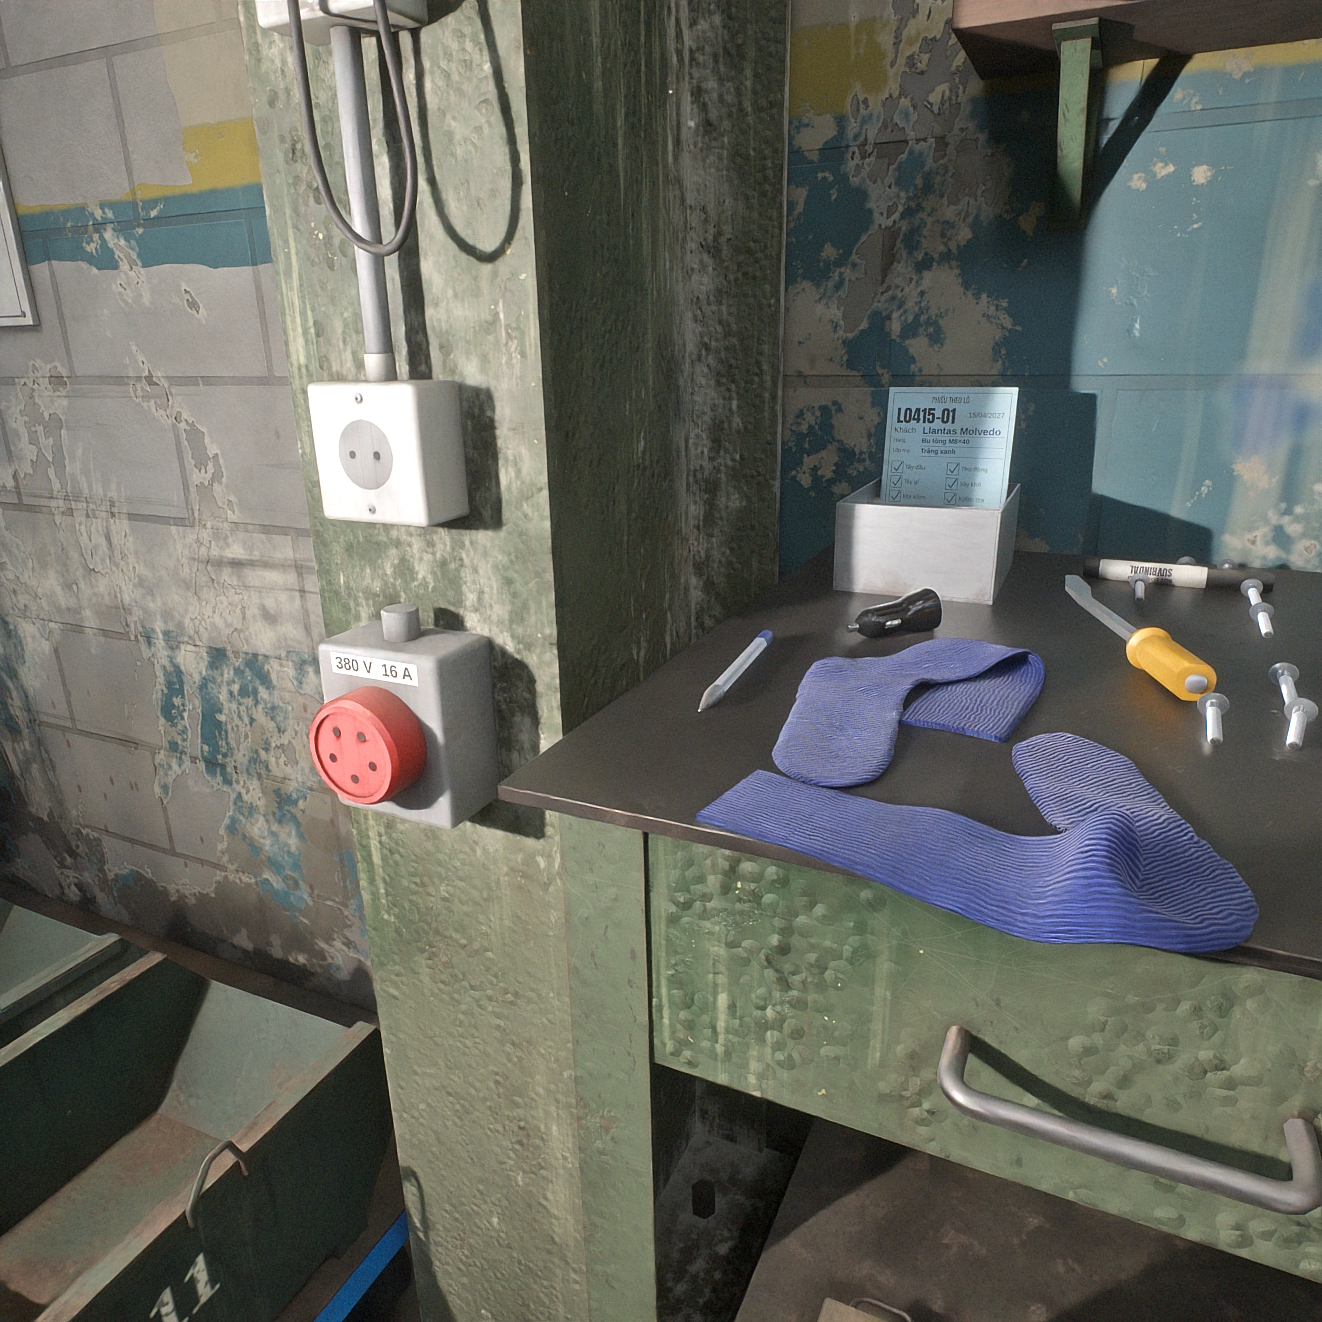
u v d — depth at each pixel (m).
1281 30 0.673
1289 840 0.371
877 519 0.718
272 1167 0.773
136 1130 0.989
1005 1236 0.921
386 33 0.471
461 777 0.611
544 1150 0.758
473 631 0.629
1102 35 0.676
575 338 0.758
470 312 0.557
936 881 0.345
